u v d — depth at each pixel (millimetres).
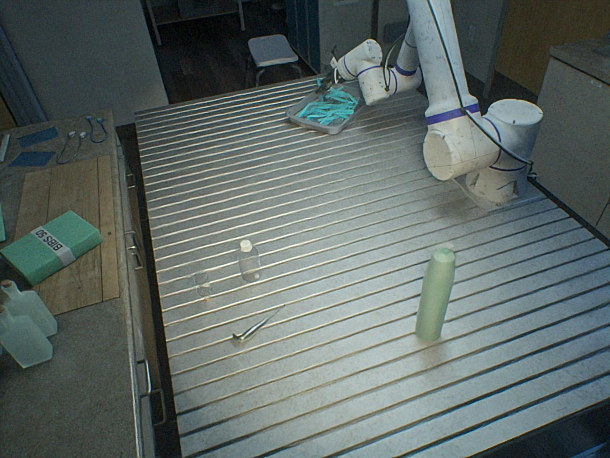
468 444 972
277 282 1335
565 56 2189
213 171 1771
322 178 1700
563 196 2462
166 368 1632
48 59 3096
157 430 1207
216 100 2212
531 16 3103
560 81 2280
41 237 1320
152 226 1549
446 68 1321
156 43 5111
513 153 1377
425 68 1357
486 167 1500
